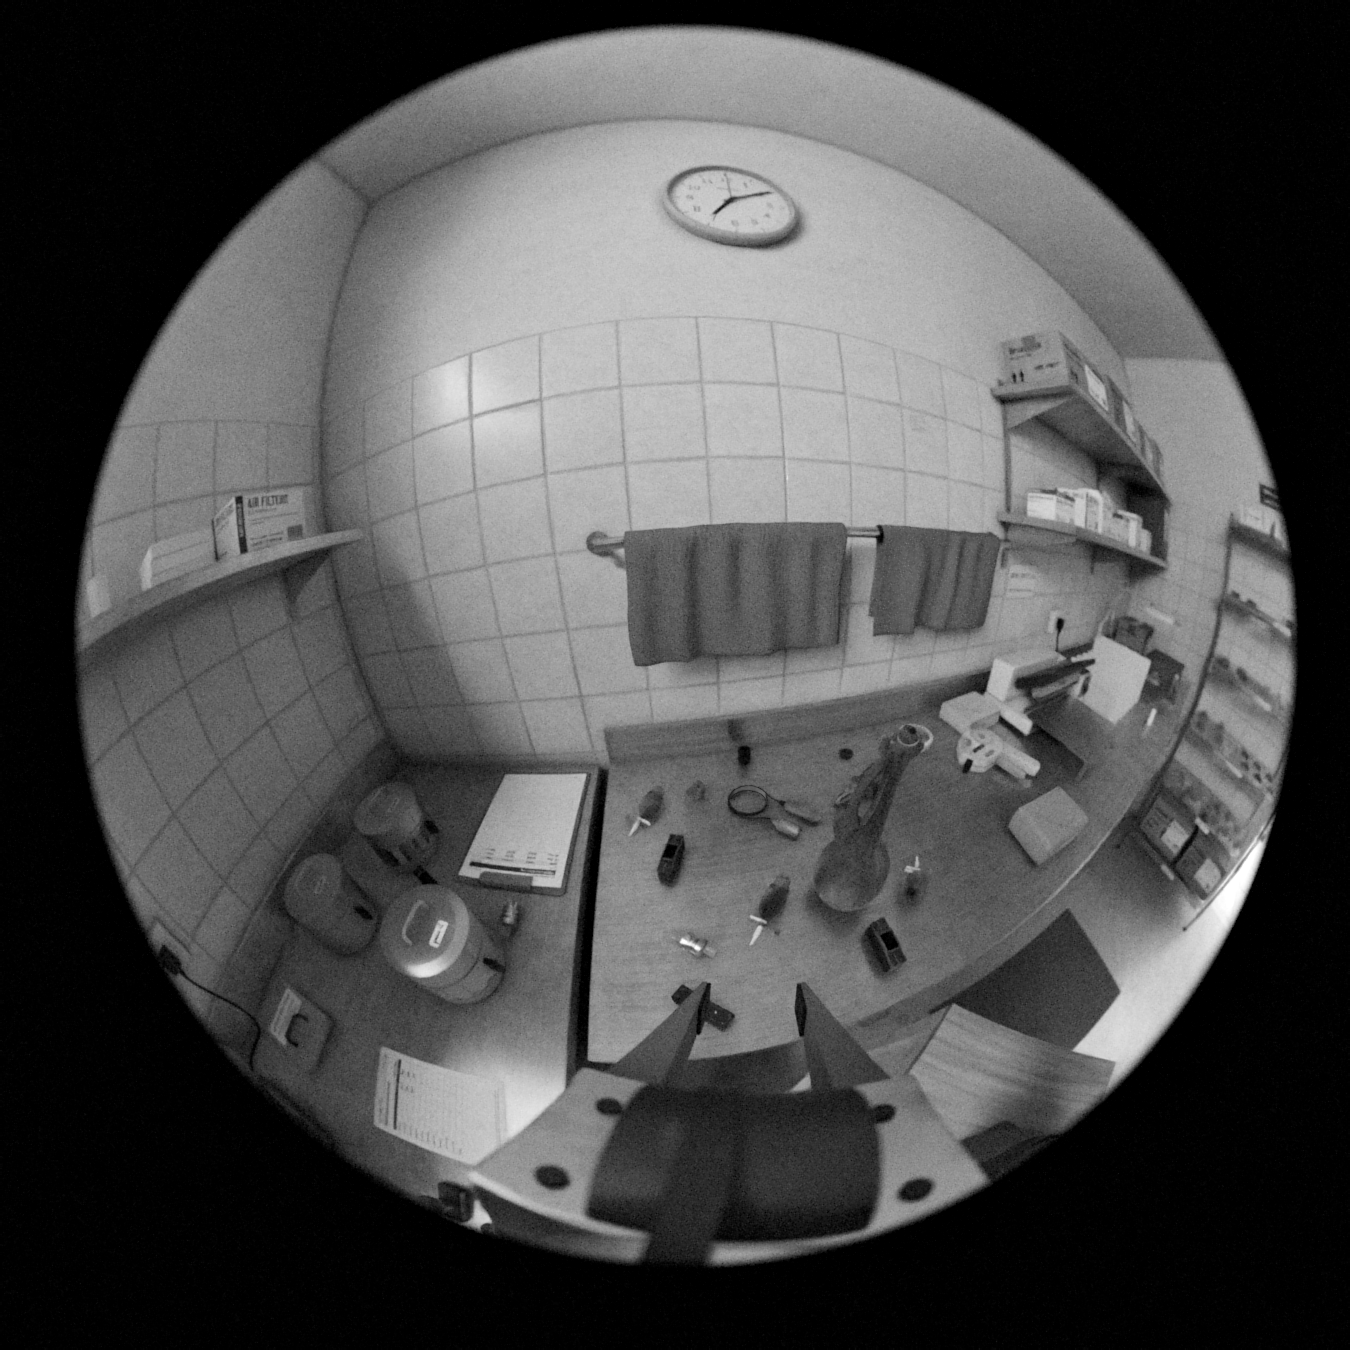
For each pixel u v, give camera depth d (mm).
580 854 540
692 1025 91
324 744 491
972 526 679
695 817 619
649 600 577
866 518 656
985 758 575
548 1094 151
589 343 483
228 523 181
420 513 557
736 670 753
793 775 700
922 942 305
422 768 738
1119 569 805
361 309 315
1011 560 725
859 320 485
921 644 785
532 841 556
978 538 591
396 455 500
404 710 710
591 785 713
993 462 616
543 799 664
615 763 782
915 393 552
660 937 393
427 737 744
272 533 273
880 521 661
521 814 619
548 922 407
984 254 325
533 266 387
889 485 632
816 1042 67
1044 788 468
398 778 689
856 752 739
